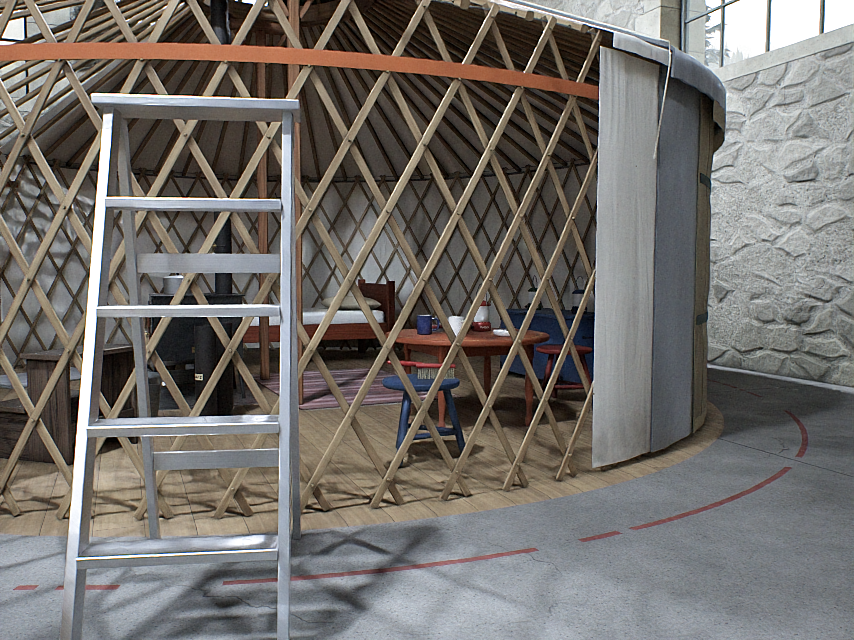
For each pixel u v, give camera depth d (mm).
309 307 7359
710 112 3622
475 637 1638
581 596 1844
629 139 2952
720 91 3515
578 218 6104
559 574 1977
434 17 4740
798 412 4217
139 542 1544
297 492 2188
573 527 2336
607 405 2943
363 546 2173
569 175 6183
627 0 7262
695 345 3532
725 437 3588
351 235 7281
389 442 3451
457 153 6665
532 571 1996
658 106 3077
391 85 2433
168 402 4457
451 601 1815
